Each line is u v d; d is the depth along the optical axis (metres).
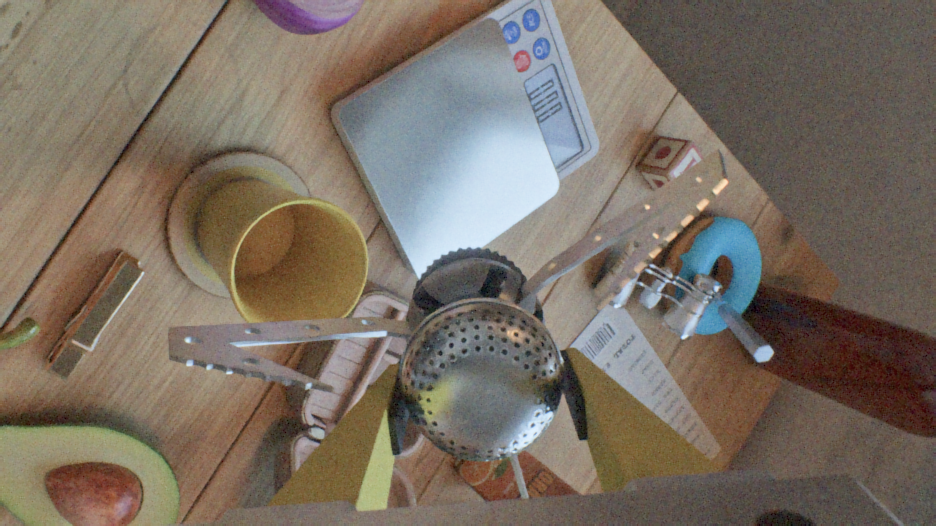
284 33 0.443
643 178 0.599
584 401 0.158
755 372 0.722
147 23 0.408
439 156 0.483
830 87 0.922
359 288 0.385
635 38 1.258
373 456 0.140
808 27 0.997
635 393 0.651
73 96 0.399
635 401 0.148
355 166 0.478
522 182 0.517
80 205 0.414
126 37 0.405
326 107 0.465
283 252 0.457
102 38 0.399
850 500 0.086
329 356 0.474
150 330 0.447
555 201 0.563
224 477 0.491
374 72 0.474
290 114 0.456
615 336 0.623
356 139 0.454
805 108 0.933
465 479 0.555
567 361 0.181
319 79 0.459
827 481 0.090
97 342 0.434
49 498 0.414
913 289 0.730
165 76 0.418
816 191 0.862
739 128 0.993
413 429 0.528
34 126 0.394
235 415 0.484
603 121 0.567
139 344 0.446
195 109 0.430
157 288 0.443
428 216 0.489
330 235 0.410
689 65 1.127
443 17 0.487
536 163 0.519
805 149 0.902
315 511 0.114
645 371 0.650
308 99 0.458
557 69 0.521
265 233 0.449
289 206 0.450
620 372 0.636
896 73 0.866
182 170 0.434
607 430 0.136
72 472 0.407
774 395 0.775
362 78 0.471
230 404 0.481
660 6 1.253
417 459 0.560
